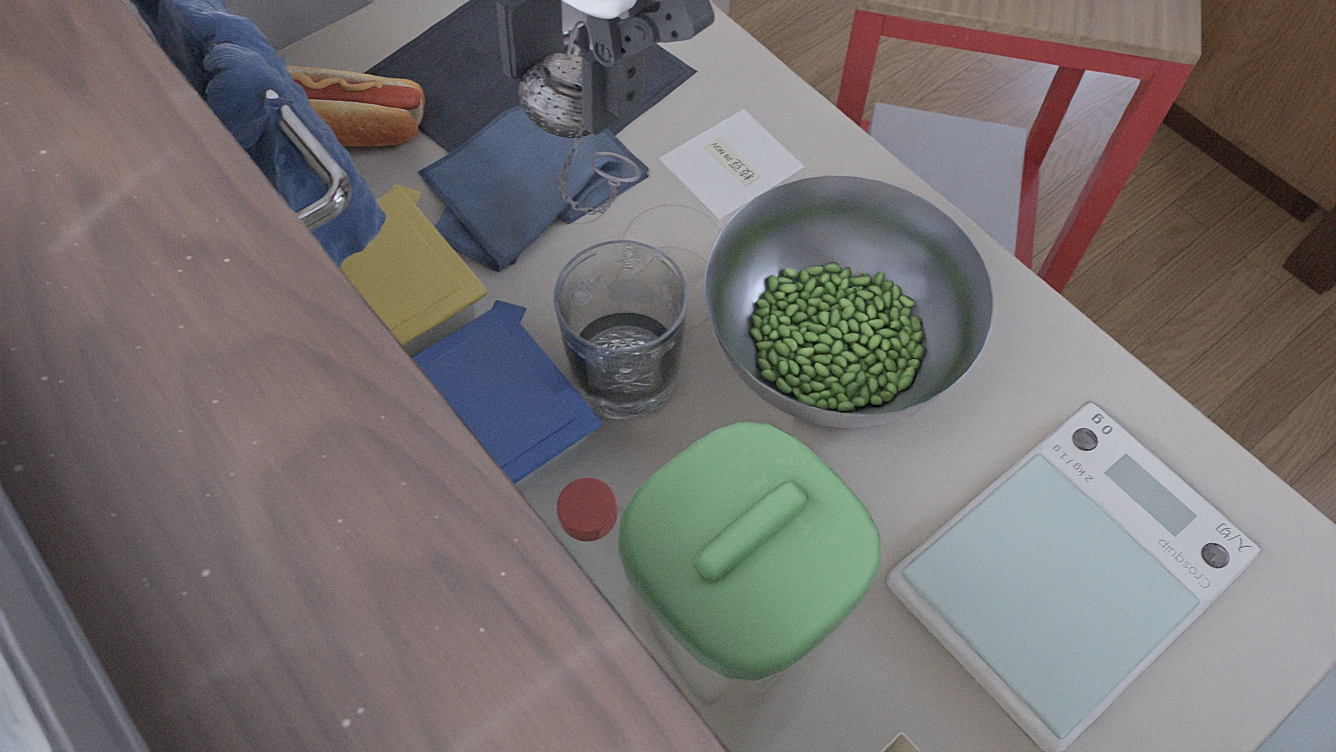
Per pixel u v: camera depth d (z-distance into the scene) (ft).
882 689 2.065
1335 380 5.646
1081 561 2.093
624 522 1.339
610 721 0.952
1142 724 2.036
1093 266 6.002
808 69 6.743
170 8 1.704
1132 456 2.228
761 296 2.449
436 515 1.048
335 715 0.954
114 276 1.186
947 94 6.642
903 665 2.088
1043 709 1.954
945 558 2.095
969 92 6.650
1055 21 3.583
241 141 1.601
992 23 3.596
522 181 2.609
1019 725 2.010
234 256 1.200
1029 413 2.363
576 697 0.962
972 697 2.059
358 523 1.044
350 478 1.067
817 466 1.376
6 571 0.921
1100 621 2.035
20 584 0.933
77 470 1.071
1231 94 5.929
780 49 6.828
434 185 2.665
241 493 1.059
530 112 1.520
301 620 0.996
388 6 2.987
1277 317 5.839
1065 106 5.415
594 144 2.652
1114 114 6.563
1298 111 5.671
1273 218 6.172
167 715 0.954
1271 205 6.219
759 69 2.874
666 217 2.627
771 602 1.287
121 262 1.196
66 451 1.081
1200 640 2.115
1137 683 2.073
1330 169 5.713
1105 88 6.670
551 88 1.498
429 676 0.971
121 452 1.080
